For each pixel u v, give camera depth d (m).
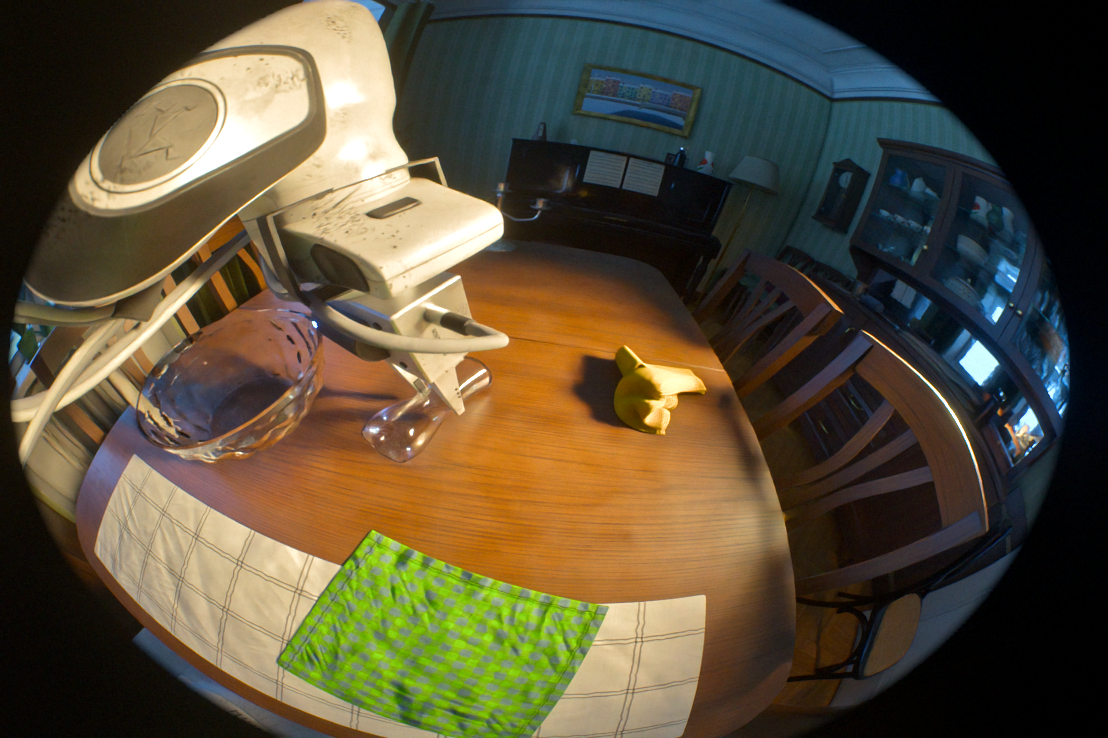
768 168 1.328
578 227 1.761
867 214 0.872
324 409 0.306
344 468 0.255
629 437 0.340
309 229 0.085
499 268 0.694
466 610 0.168
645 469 0.306
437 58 0.994
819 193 1.461
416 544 0.211
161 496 0.149
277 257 0.086
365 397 0.331
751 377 0.553
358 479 0.249
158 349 0.735
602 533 0.243
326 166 0.074
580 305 0.586
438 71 1.122
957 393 0.446
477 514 0.244
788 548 0.224
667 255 2.056
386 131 0.084
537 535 0.235
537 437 0.324
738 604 0.175
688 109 1.288
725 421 0.380
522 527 0.240
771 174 1.354
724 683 0.094
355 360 0.378
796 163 1.416
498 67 1.124
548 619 0.169
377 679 0.091
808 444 1.317
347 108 0.056
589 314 0.561
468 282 0.609
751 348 2.074
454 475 0.273
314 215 0.088
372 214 0.092
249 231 0.088
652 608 0.180
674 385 0.359
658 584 0.201
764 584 0.191
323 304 0.107
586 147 1.466
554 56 1.017
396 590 0.171
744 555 0.222
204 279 0.087
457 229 0.099
